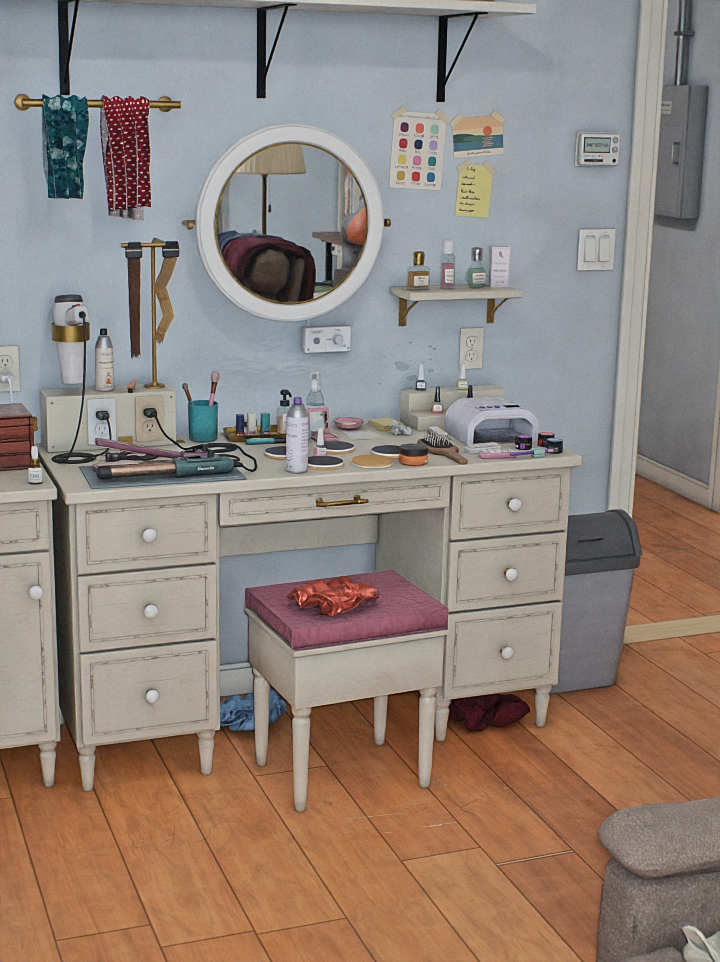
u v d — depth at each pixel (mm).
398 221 3892
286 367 3885
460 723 3907
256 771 3605
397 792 3513
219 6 3570
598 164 4029
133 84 3561
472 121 3893
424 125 3849
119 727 3426
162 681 3435
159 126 3609
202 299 3758
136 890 3053
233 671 4040
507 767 3656
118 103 3441
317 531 3989
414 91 3817
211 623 3442
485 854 3232
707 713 4002
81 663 3353
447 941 2894
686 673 4280
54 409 3558
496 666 3752
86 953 2824
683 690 4156
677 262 6133
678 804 2158
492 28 3848
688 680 4228
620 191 4102
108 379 3618
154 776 3565
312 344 3858
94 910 2974
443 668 3713
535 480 3653
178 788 3507
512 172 3972
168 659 3426
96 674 3372
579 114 3998
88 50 3503
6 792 3464
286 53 3673
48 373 3666
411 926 2944
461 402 3857
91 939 2871
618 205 4111
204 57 3604
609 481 4322
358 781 3565
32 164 3525
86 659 3354
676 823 2094
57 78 3494
